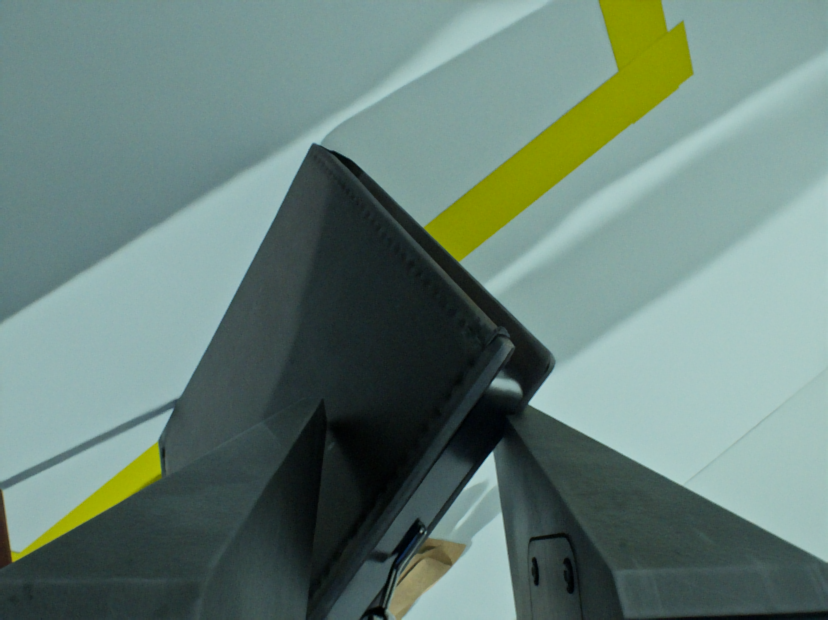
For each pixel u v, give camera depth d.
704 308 0.403
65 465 0.255
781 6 0.288
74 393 0.239
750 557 0.065
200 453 0.221
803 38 0.306
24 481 0.250
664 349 0.409
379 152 0.239
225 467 0.097
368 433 0.142
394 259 0.155
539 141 0.270
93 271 0.216
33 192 0.194
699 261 0.372
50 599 0.060
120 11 0.178
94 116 0.190
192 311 0.242
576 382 0.385
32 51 0.174
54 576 0.062
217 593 0.065
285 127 0.218
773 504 0.501
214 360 0.236
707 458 0.540
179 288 0.234
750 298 0.422
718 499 0.525
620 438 0.449
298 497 0.115
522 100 0.255
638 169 0.306
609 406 0.418
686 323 0.403
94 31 0.178
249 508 0.080
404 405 0.135
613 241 0.327
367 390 0.148
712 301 0.403
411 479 0.126
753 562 0.064
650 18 0.259
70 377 0.234
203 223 0.224
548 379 0.370
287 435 0.116
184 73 0.194
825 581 0.062
